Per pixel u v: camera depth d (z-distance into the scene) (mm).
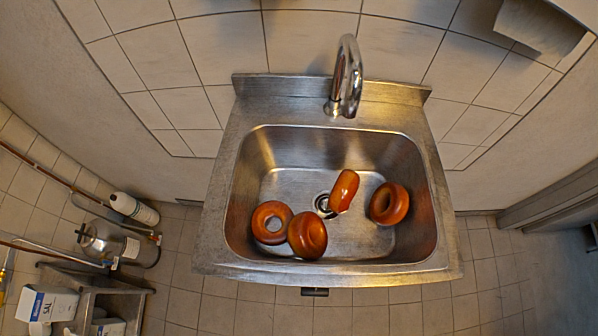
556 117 373
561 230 1055
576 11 103
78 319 468
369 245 394
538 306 815
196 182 881
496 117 412
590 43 181
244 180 366
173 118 495
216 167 330
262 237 364
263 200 440
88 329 473
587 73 238
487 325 820
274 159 454
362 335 865
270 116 384
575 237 1009
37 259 519
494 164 616
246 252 310
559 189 686
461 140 508
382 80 368
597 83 244
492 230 1108
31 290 330
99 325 577
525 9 161
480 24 241
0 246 360
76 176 781
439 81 356
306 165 470
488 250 1045
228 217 300
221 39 312
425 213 316
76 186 781
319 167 474
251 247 358
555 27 161
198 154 652
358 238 401
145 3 239
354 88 197
